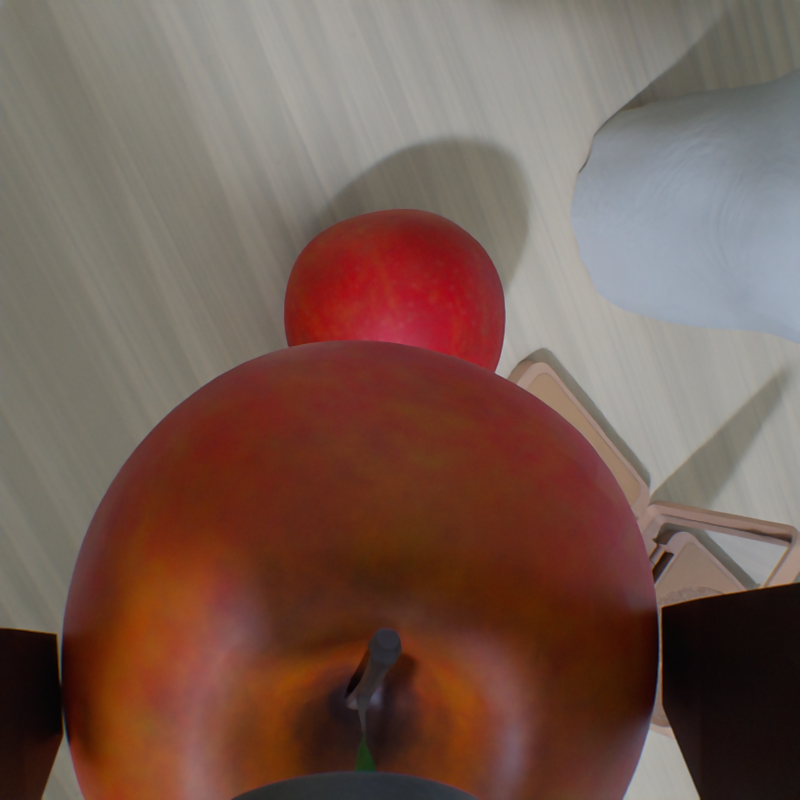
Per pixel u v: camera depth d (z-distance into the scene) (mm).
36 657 121
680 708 125
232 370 131
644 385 472
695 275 403
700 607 116
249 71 372
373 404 118
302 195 386
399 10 397
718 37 471
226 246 375
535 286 439
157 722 114
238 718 114
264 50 374
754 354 502
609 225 427
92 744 119
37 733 120
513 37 421
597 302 455
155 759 114
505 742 116
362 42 391
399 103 401
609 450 457
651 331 471
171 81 360
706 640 115
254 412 118
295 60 380
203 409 123
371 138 397
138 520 118
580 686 115
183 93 362
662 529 471
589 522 119
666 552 461
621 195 421
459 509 112
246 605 111
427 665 116
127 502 121
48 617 359
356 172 396
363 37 391
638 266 424
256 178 378
